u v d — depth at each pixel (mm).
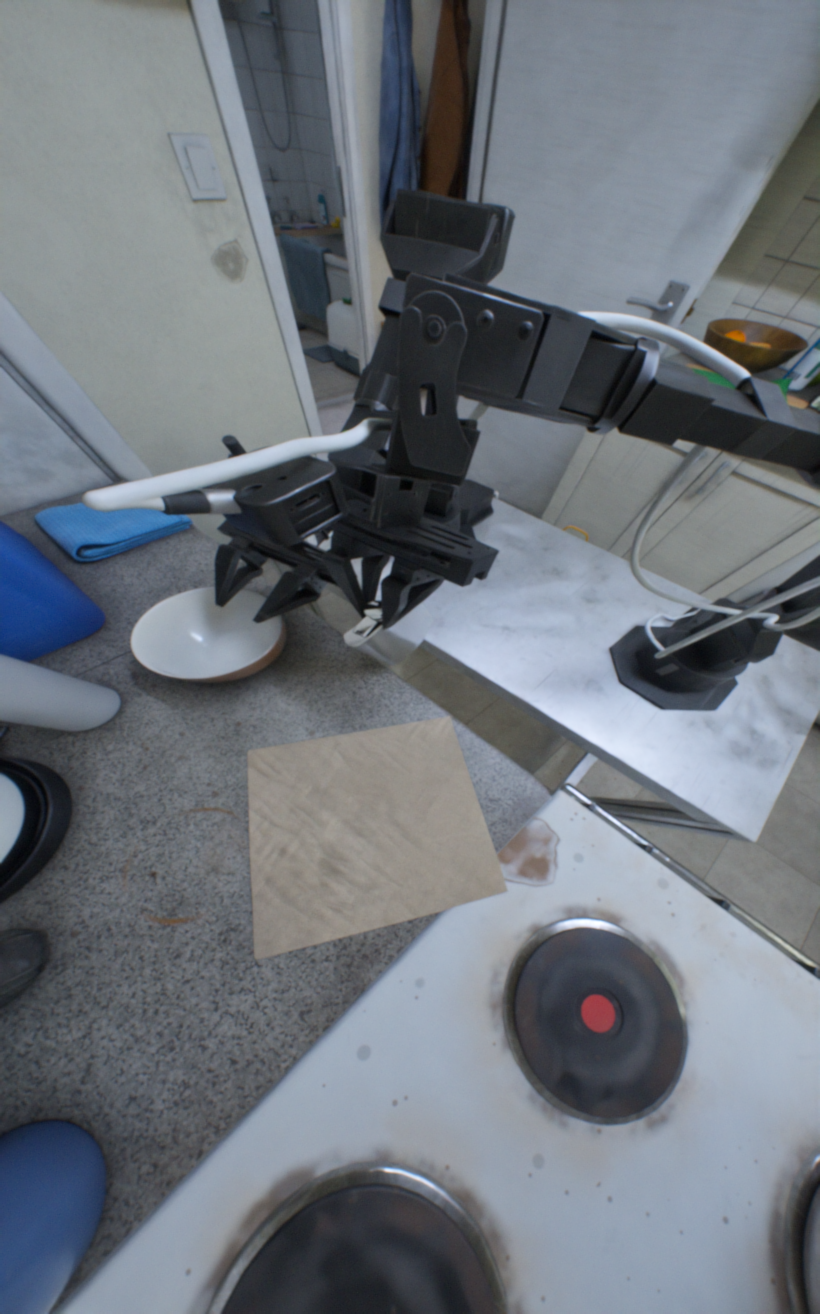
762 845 1177
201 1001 268
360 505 192
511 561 691
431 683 1393
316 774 358
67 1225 197
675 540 1175
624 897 339
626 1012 291
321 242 2993
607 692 555
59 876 300
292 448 141
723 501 1005
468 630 596
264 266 906
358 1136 251
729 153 792
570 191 979
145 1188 222
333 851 324
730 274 1010
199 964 278
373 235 1894
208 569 488
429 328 140
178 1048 254
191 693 393
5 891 280
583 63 822
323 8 1327
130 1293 213
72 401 472
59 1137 222
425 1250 224
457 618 607
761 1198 251
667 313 1034
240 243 858
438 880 319
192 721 377
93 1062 248
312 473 144
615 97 829
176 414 1041
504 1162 250
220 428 1144
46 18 548
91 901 293
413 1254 223
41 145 620
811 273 927
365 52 1425
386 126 1555
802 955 441
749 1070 284
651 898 341
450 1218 233
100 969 272
